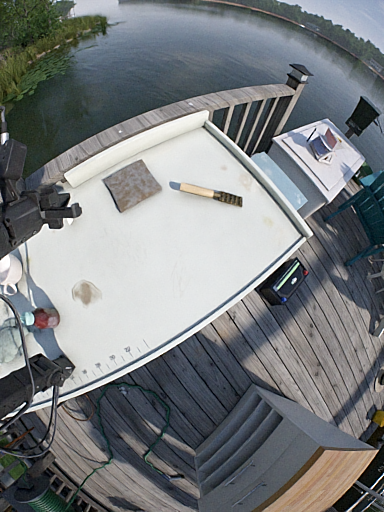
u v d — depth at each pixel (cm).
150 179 55.8
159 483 71.6
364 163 166.1
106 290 47.1
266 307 130.9
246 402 94.8
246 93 70.4
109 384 107.4
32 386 21.9
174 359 117.8
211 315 45.1
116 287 47.4
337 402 95.3
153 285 48.0
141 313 45.5
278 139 112.9
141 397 106.4
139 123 59.2
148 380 111.5
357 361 108.5
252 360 117.3
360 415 81.9
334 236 152.8
